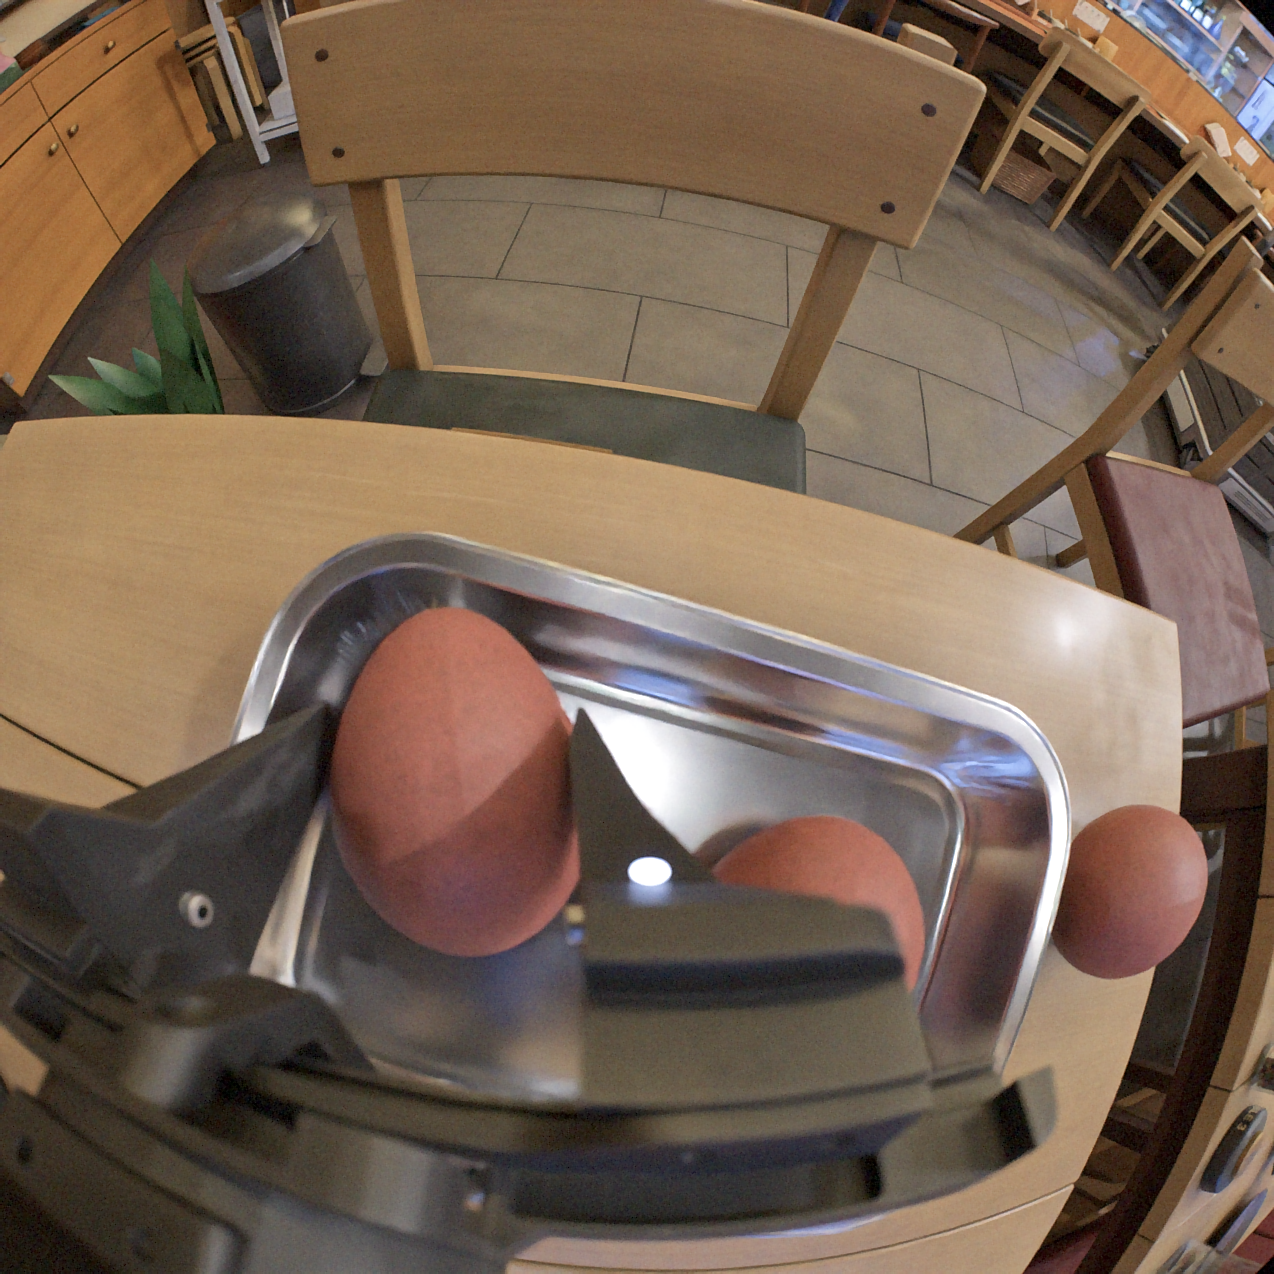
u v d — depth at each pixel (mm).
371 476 180
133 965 61
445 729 107
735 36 184
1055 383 1130
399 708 109
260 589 169
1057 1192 125
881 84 192
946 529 986
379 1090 52
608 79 221
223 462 179
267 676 126
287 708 131
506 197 1134
